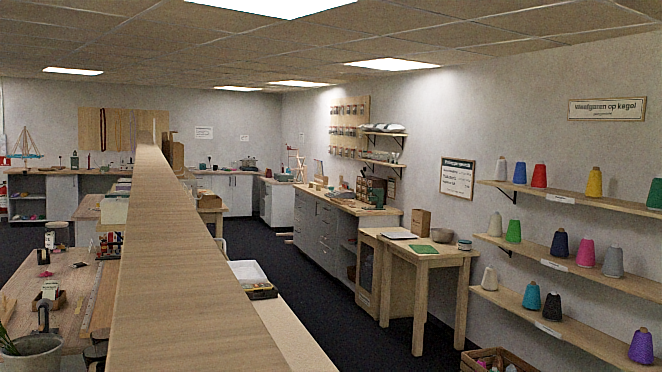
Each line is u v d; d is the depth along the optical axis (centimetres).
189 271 47.8
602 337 274.4
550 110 317.6
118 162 836.2
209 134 882.5
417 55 371.1
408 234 424.4
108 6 248.0
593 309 287.9
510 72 351.8
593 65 287.3
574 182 300.2
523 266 340.5
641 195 260.0
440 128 434.2
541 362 325.5
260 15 254.5
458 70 409.3
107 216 188.4
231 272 48.0
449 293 422.4
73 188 765.1
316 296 502.9
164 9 249.6
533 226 331.7
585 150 292.7
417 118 470.3
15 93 772.1
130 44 374.9
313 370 167.1
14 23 306.2
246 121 903.5
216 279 45.7
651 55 254.7
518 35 279.2
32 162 791.6
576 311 299.1
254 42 341.6
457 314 392.4
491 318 371.8
